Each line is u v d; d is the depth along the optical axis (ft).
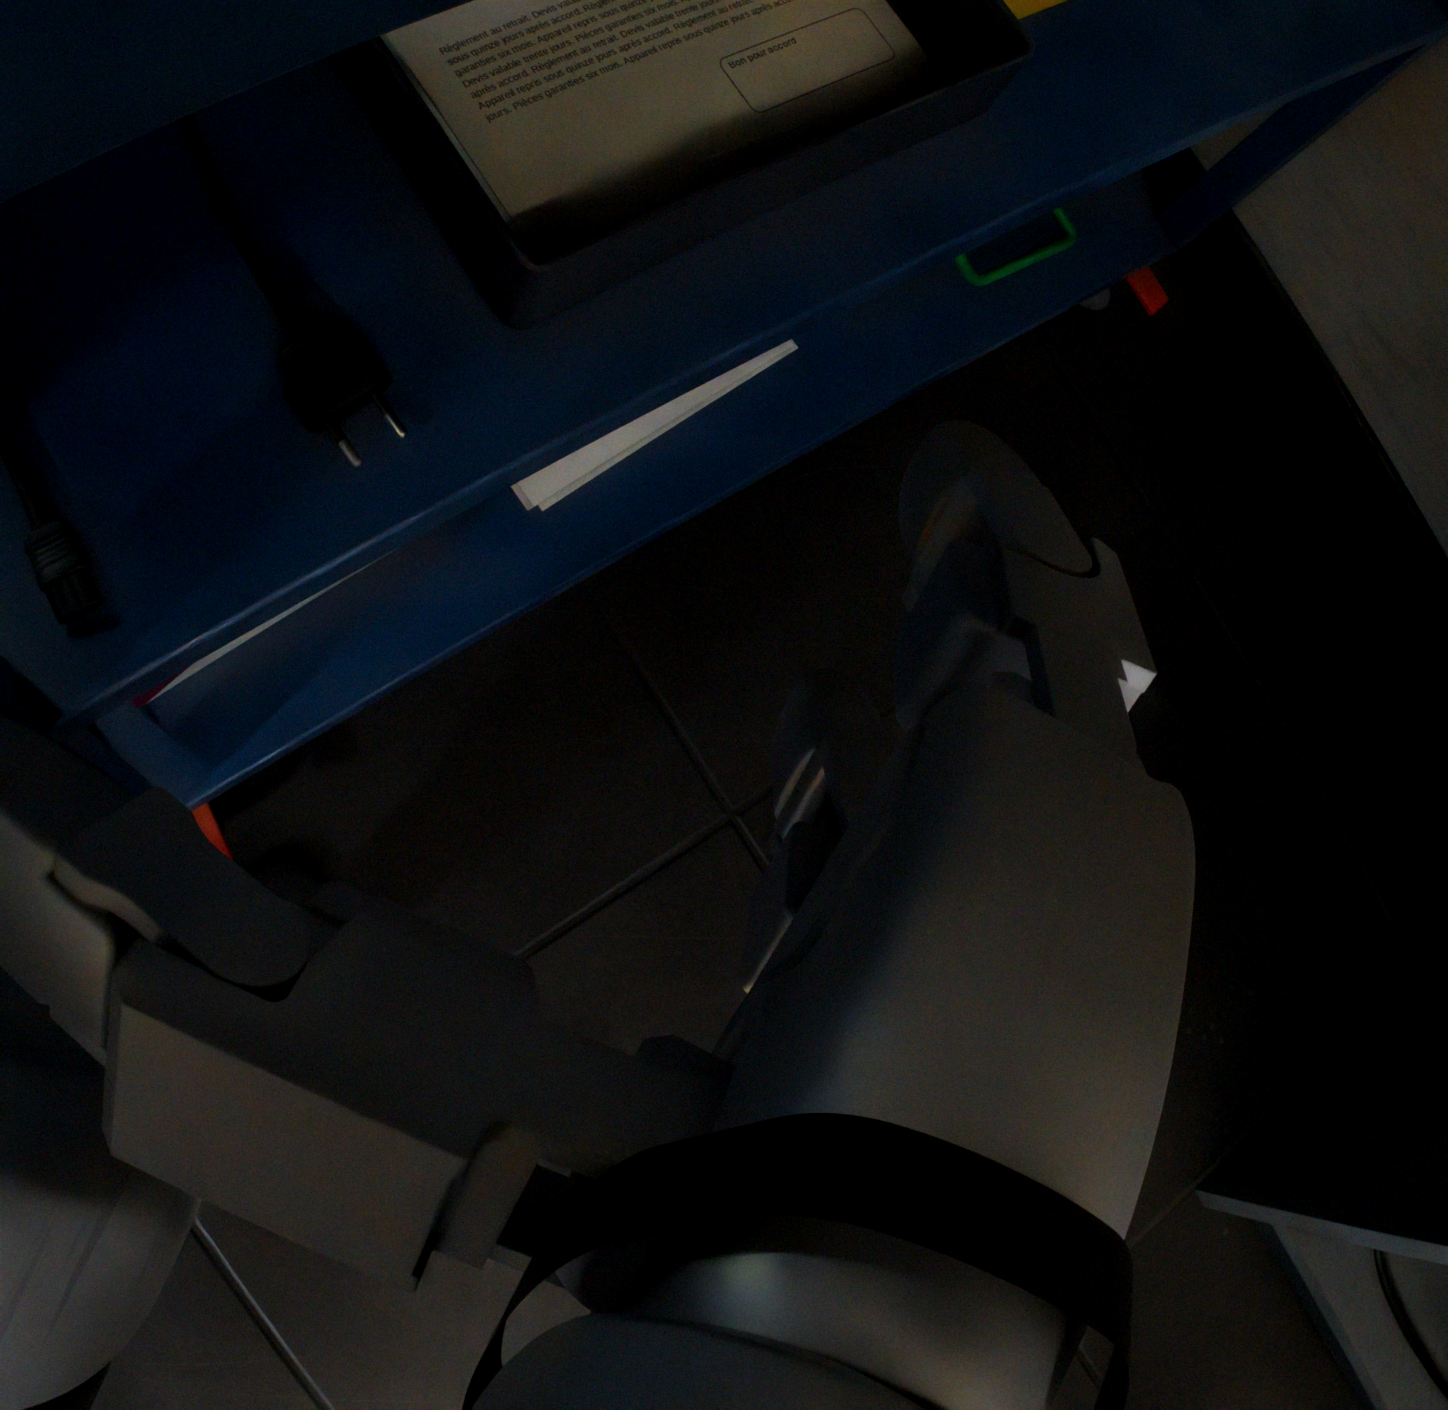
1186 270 3.744
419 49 1.558
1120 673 0.535
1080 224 3.137
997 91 1.737
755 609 3.135
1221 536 3.590
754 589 3.144
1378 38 2.156
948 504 0.673
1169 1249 3.147
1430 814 3.648
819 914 0.437
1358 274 3.273
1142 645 0.566
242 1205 0.392
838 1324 0.313
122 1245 0.577
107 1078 0.380
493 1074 0.381
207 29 0.470
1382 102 2.916
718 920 2.970
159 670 1.376
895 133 1.662
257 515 1.421
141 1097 0.371
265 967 0.377
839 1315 0.314
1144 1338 3.083
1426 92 2.796
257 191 1.486
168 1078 0.362
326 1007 0.376
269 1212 0.391
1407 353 3.275
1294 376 3.617
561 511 2.608
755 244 1.668
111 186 1.434
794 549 3.194
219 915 0.384
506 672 2.933
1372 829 3.570
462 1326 2.637
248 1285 2.526
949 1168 0.321
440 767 2.851
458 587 2.519
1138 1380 3.057
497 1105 0.373
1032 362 3.507
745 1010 0.448
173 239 1.446
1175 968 0.396
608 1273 0.396
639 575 3.066
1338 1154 2.921
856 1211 0.303
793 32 1.727
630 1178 0.348
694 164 1.639
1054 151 1.849
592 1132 0.378
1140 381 3.607
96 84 0.457
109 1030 0.367
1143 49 1.952
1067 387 3.526
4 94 0.426
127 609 1.360
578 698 2.970
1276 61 2.047
